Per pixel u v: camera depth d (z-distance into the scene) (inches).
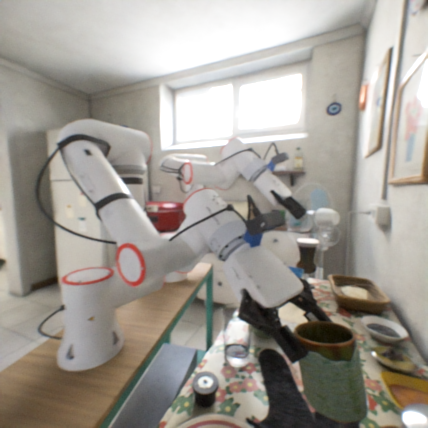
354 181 69.59
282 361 19.91
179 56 80.61
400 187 29.85
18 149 89.97
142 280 14.52
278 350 21.58
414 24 29.73
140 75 93.94
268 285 12.94
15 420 16.43
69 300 20.64
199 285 40.78
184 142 106.06
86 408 17.14
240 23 65.00
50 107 99.65
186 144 103.44
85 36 71.05
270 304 12.12
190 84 100.07
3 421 16.38
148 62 84.46
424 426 12.25
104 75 94.23
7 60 84.75
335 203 74.01
